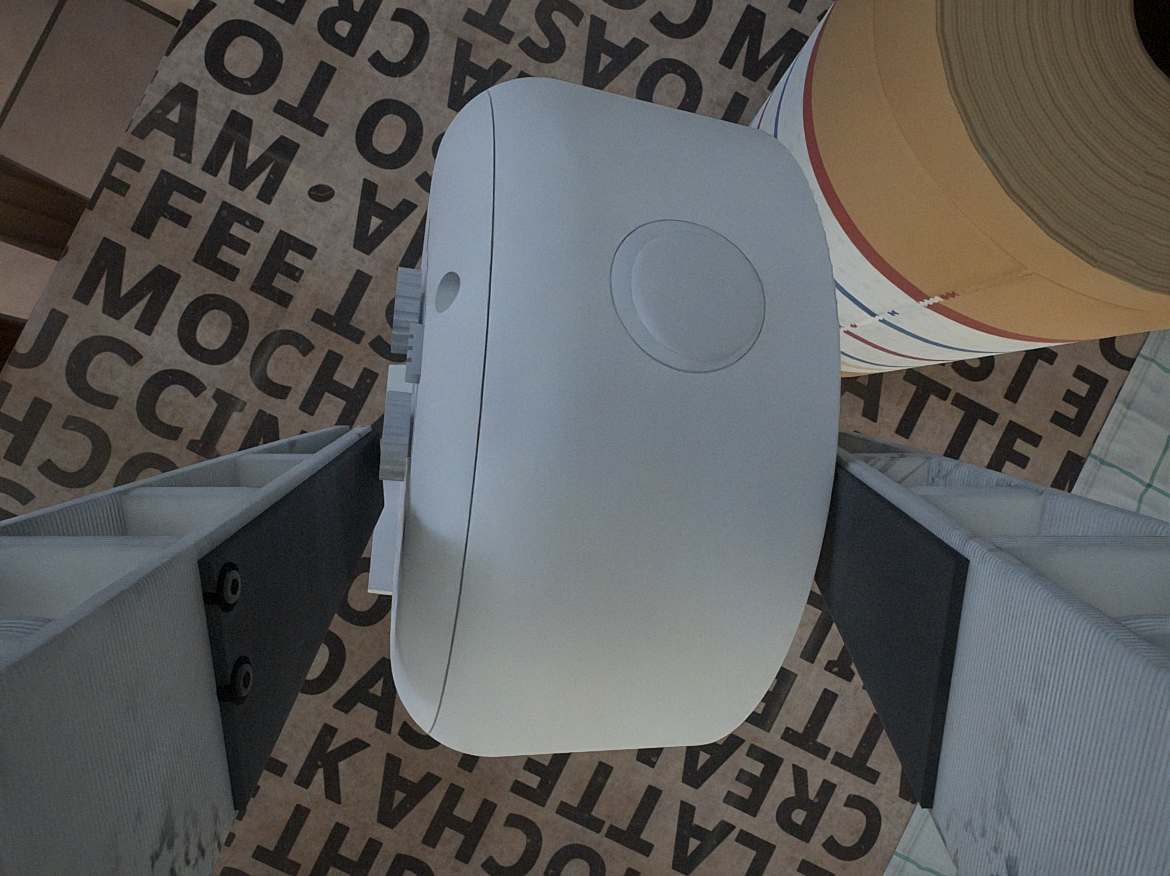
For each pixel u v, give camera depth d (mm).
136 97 1145
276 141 398
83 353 393
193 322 397
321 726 403
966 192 185
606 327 78
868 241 229
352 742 404
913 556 65
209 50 393
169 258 395
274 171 398
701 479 80
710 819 414
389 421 96
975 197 183
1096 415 422
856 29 194
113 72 1143
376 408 402
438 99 402
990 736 55
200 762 58
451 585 81
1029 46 176
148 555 58
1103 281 180
